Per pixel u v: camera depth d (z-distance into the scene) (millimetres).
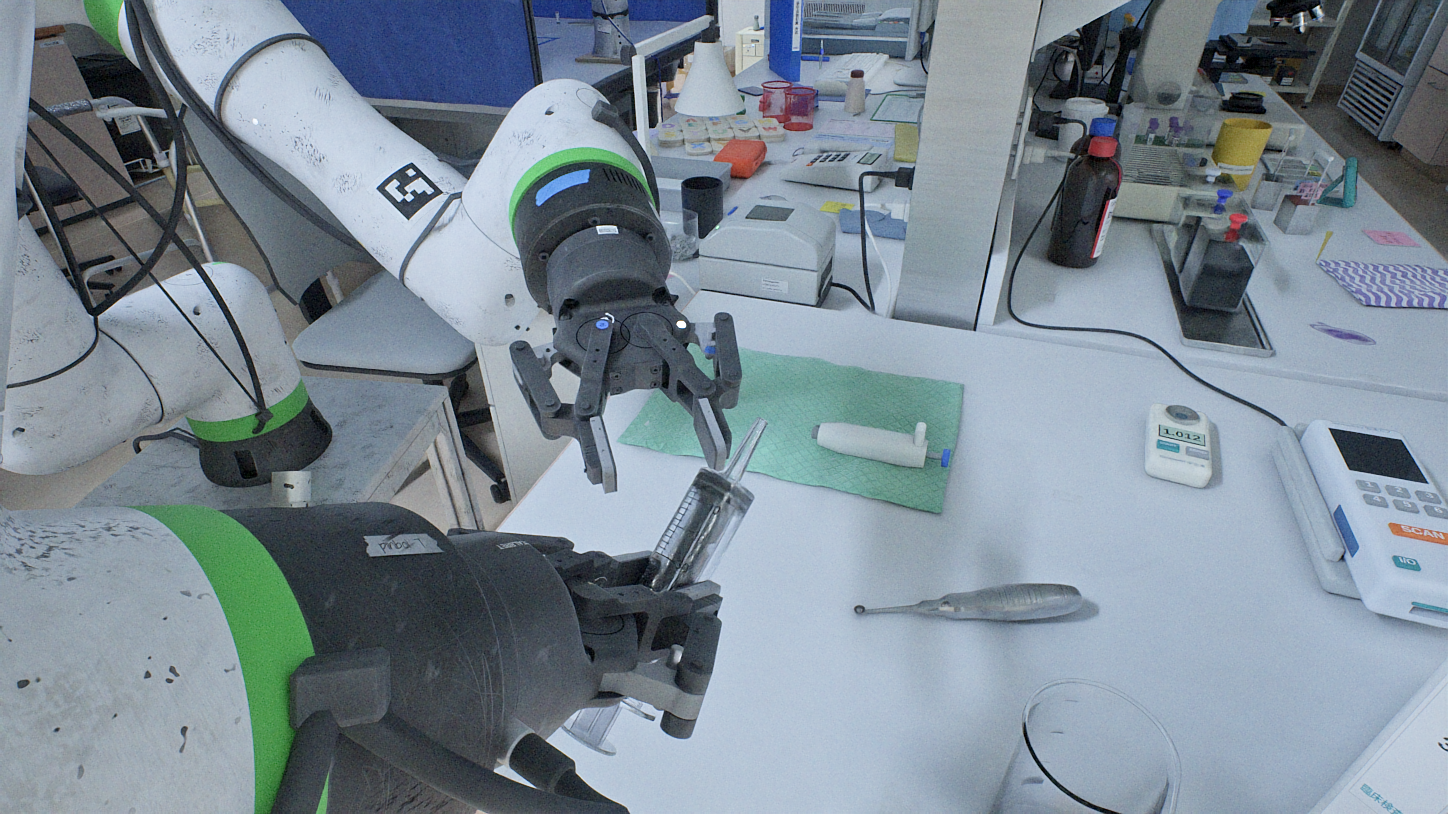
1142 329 988
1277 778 498
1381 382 875
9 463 712
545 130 517
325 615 156
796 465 767
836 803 491
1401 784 371
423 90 2170
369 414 1050
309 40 618
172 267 3115
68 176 649
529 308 627
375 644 162
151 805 117
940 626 605
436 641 175
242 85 583
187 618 133
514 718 205
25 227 633
